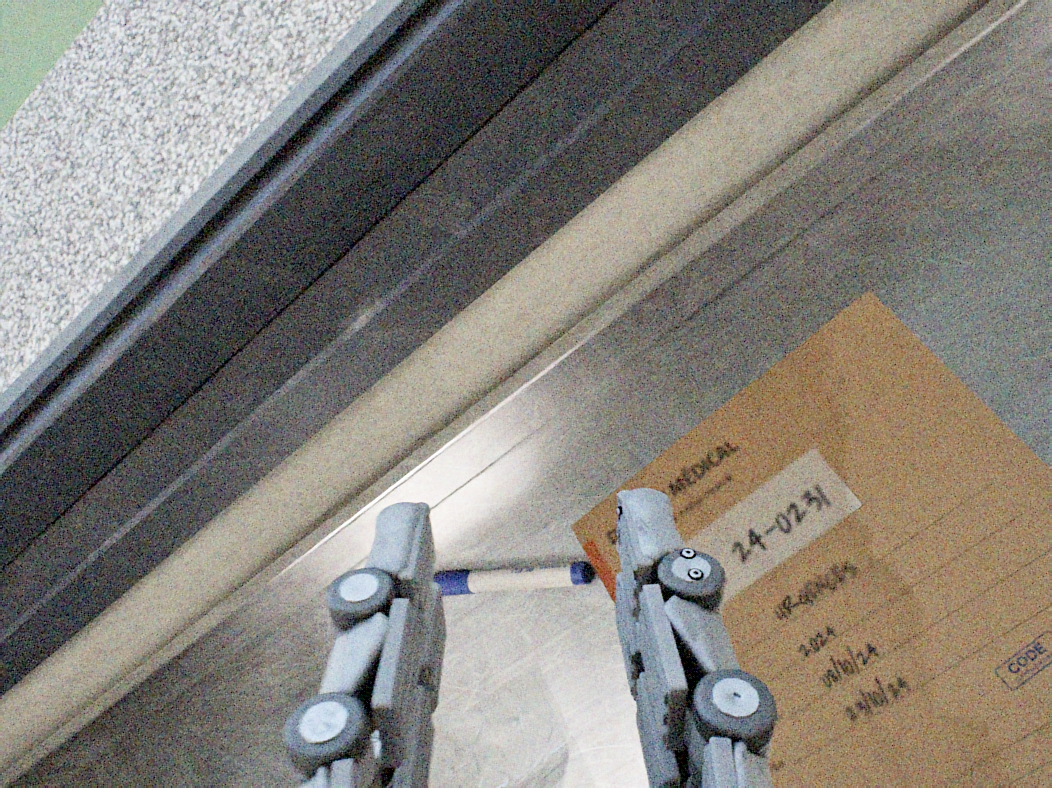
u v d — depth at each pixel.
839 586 0.421
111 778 0.716
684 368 0.521
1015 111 0.453
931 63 0.425
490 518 0.572
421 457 0.542
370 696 0.155
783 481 0.450
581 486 0.540
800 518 0.440
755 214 0.462
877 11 0.402
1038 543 0.378
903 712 0.391
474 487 0.586
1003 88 0.460
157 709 0.699
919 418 0.421
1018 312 0.427
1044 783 0.356
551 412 0.556
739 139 0.438
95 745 0.706
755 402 0.469
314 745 0.136
